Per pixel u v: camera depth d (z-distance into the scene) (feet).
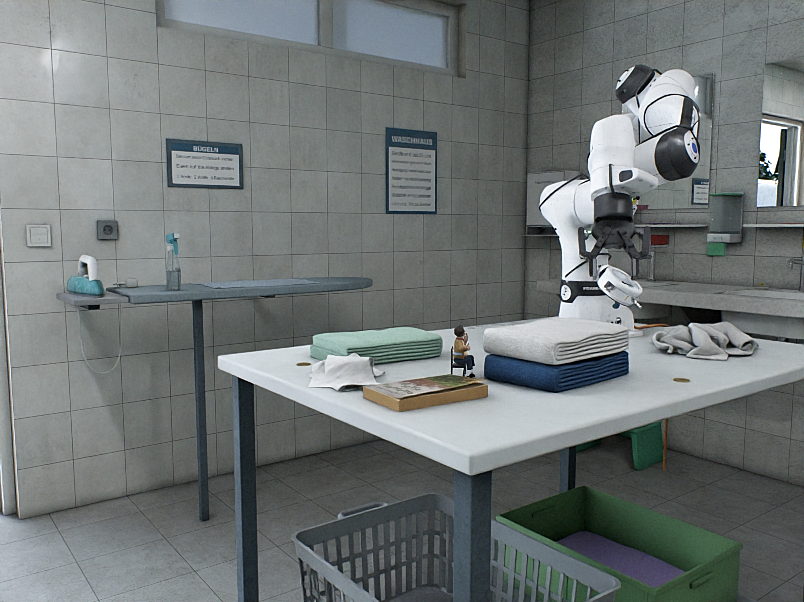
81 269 8.308
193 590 7.093
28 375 8.719
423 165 12.149
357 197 11.417
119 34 9.010
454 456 2.825
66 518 8.845
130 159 9.227
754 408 10.388
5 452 8.874
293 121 10.605
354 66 11.166
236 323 10.334
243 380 4.765
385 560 5.327
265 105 10.309
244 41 10.029
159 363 9.696
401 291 12.131
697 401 3.721
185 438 10.017
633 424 3.384
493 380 4.043
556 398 3.620
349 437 11.739
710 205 10.733
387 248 11.871
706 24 10.597
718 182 10.607
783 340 9.161
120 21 9.004
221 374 10.262
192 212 9.790
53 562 7.686
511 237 13.643
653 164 4.568
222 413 10.325
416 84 11.936
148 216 9.432
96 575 7.399
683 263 11.160
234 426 4.845
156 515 8.935
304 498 9.491
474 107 12.773
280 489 9.816
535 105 13.439
